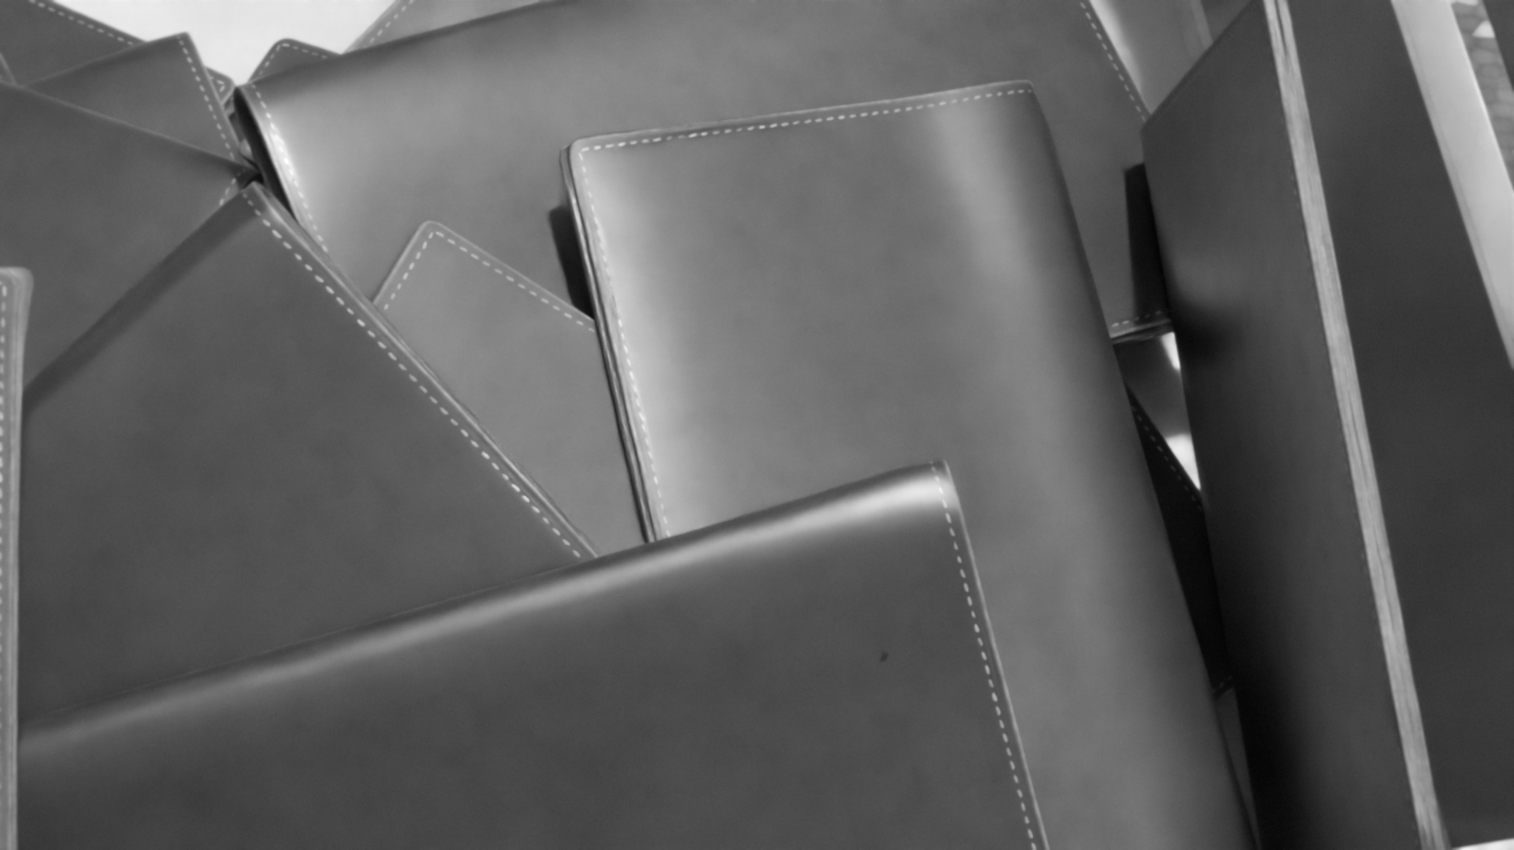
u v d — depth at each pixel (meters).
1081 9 0.623
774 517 0.504
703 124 0.570
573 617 0.503
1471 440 0.543
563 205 0.578
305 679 0.501
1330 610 0.524
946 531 0.505
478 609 0.502
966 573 0.507
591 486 0.549
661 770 0.510
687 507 0.548
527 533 0.509
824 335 0.565
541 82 0.586
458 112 0.579
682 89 0.593
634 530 0.550
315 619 0.509
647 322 0.555
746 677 0.507
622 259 0.557
